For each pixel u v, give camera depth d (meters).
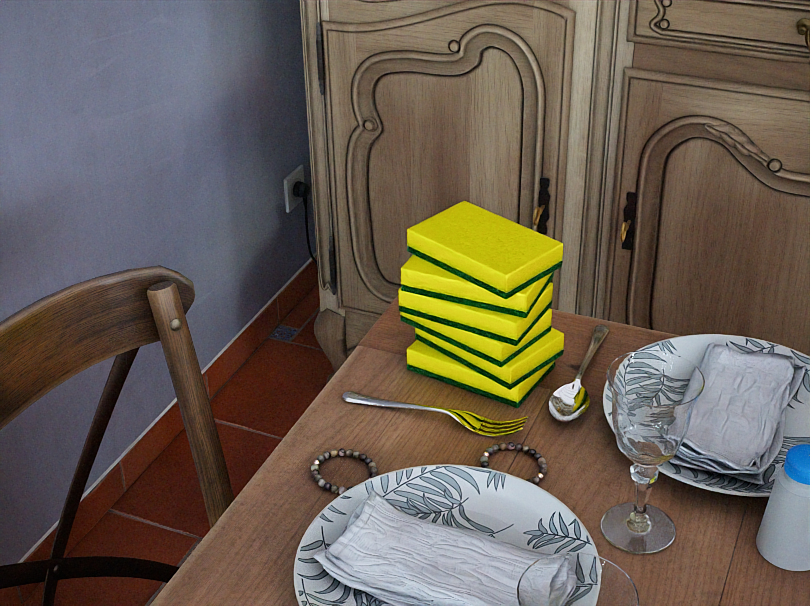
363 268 2.357
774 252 2.000
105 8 1.983
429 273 1.250
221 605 1.054
